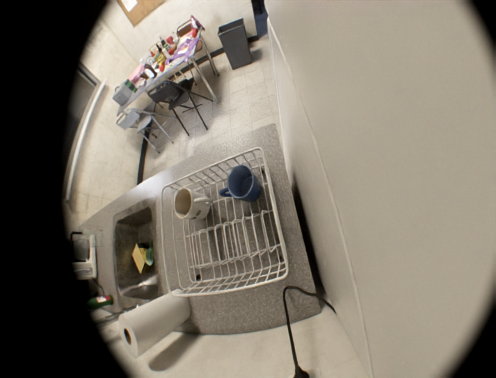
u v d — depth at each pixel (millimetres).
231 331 317
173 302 280
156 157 1527
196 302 339
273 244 396
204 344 263
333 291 240
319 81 102
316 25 76
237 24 1488
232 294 353
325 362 176
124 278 364
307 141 198
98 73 600
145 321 164
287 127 411
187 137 1582
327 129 114
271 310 341
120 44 861
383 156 54
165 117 1728
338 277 180
